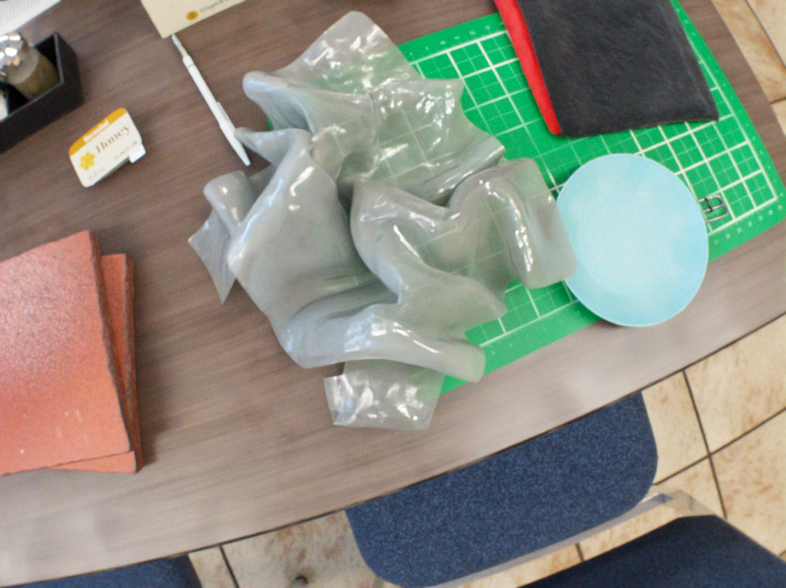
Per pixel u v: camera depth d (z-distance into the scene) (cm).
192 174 41.5
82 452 34.3
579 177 38.9
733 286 39.7
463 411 38.5
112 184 41.5
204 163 41.7
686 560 47.8
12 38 34.5
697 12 43.8
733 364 112.1
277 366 39.2
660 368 38.8
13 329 35.7
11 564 36.4
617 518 69.4
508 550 63.4
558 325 39.1
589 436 65.0
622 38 41.0
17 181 41.8
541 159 41.1
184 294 40.0
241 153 41.1
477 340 39.0
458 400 38.6
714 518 53.1
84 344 35.5
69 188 41.6
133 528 37.2
